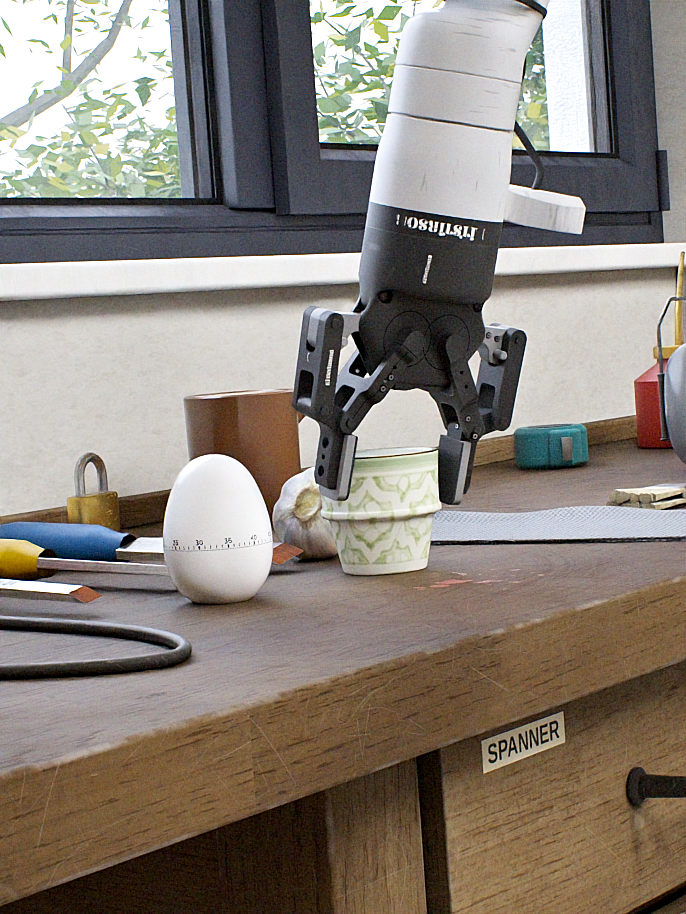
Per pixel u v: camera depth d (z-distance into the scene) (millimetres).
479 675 936
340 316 1127
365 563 1176
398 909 970
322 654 913
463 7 1142
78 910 1056
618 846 1109
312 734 841
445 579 1137
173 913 1016
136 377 1617
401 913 972
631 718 1122
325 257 1759
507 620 974
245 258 1678
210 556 1087
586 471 1785
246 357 1721
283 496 1277
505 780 1024
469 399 1178
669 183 2472
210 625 1026
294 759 832
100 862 745
